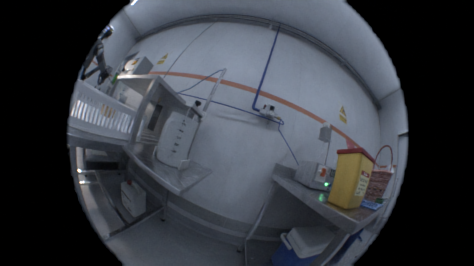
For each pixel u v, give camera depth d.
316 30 0.851
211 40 1.081
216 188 0.820
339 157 0.247
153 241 0.336
